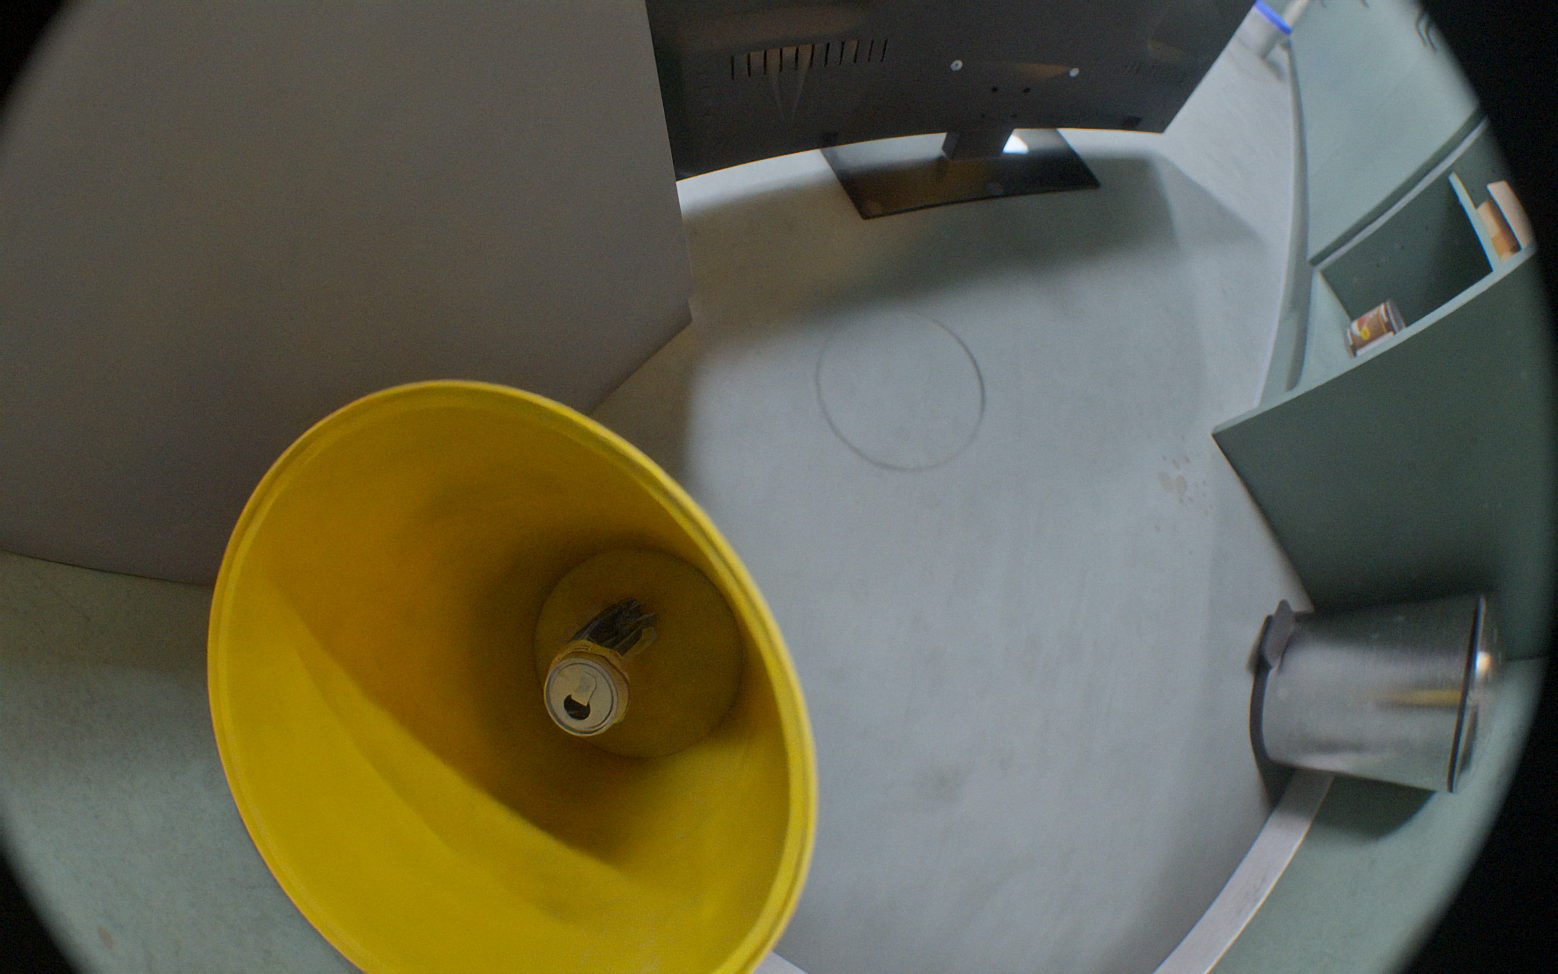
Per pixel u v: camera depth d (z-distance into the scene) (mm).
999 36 375
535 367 397
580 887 225
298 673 189
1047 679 464
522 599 439
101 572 127
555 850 264
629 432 529
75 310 69
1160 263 578
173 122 70
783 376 539
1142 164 628
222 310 146
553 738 422
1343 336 375
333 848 153
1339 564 377
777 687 142
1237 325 557
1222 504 497
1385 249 254
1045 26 357
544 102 213
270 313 172
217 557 219
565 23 179
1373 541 304
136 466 135
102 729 81
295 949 101
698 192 597
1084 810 426
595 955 161
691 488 515
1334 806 271
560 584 493
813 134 495
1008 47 391
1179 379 536
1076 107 496
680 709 465
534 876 229
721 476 517
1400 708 170
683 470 519
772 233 580
